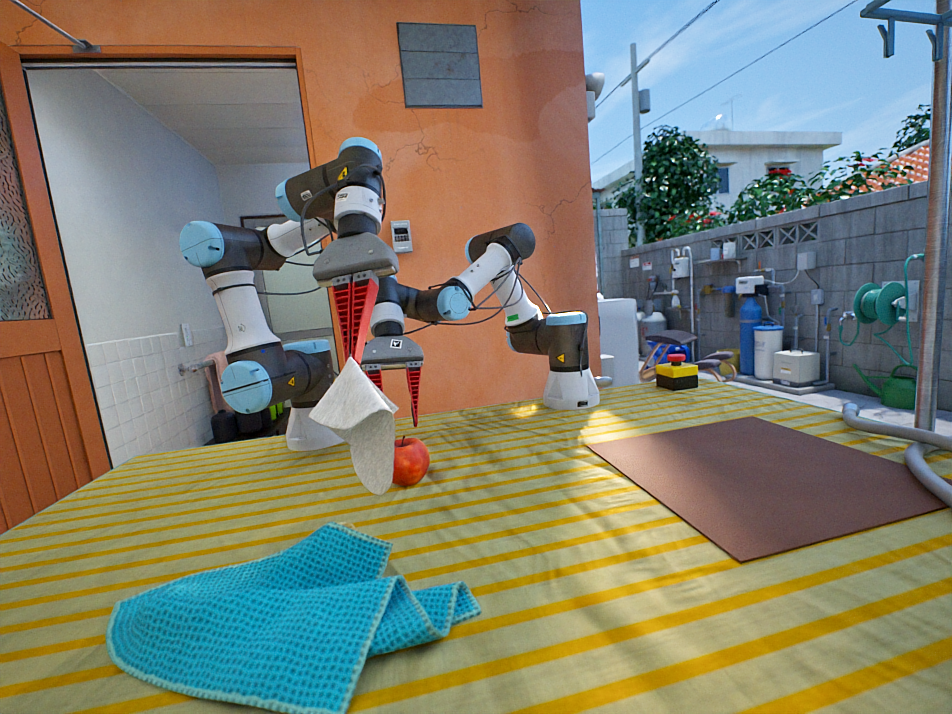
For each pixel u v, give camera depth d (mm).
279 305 3147
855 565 354
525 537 446
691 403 858
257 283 3085
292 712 268
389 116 1508
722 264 4284
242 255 689
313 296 3193
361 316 495
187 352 2187
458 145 1574
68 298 1344
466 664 296
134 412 1686
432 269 1610
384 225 1551
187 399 2126
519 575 386
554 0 1584
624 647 298
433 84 1521
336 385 473
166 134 2244
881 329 2928
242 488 642
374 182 567
